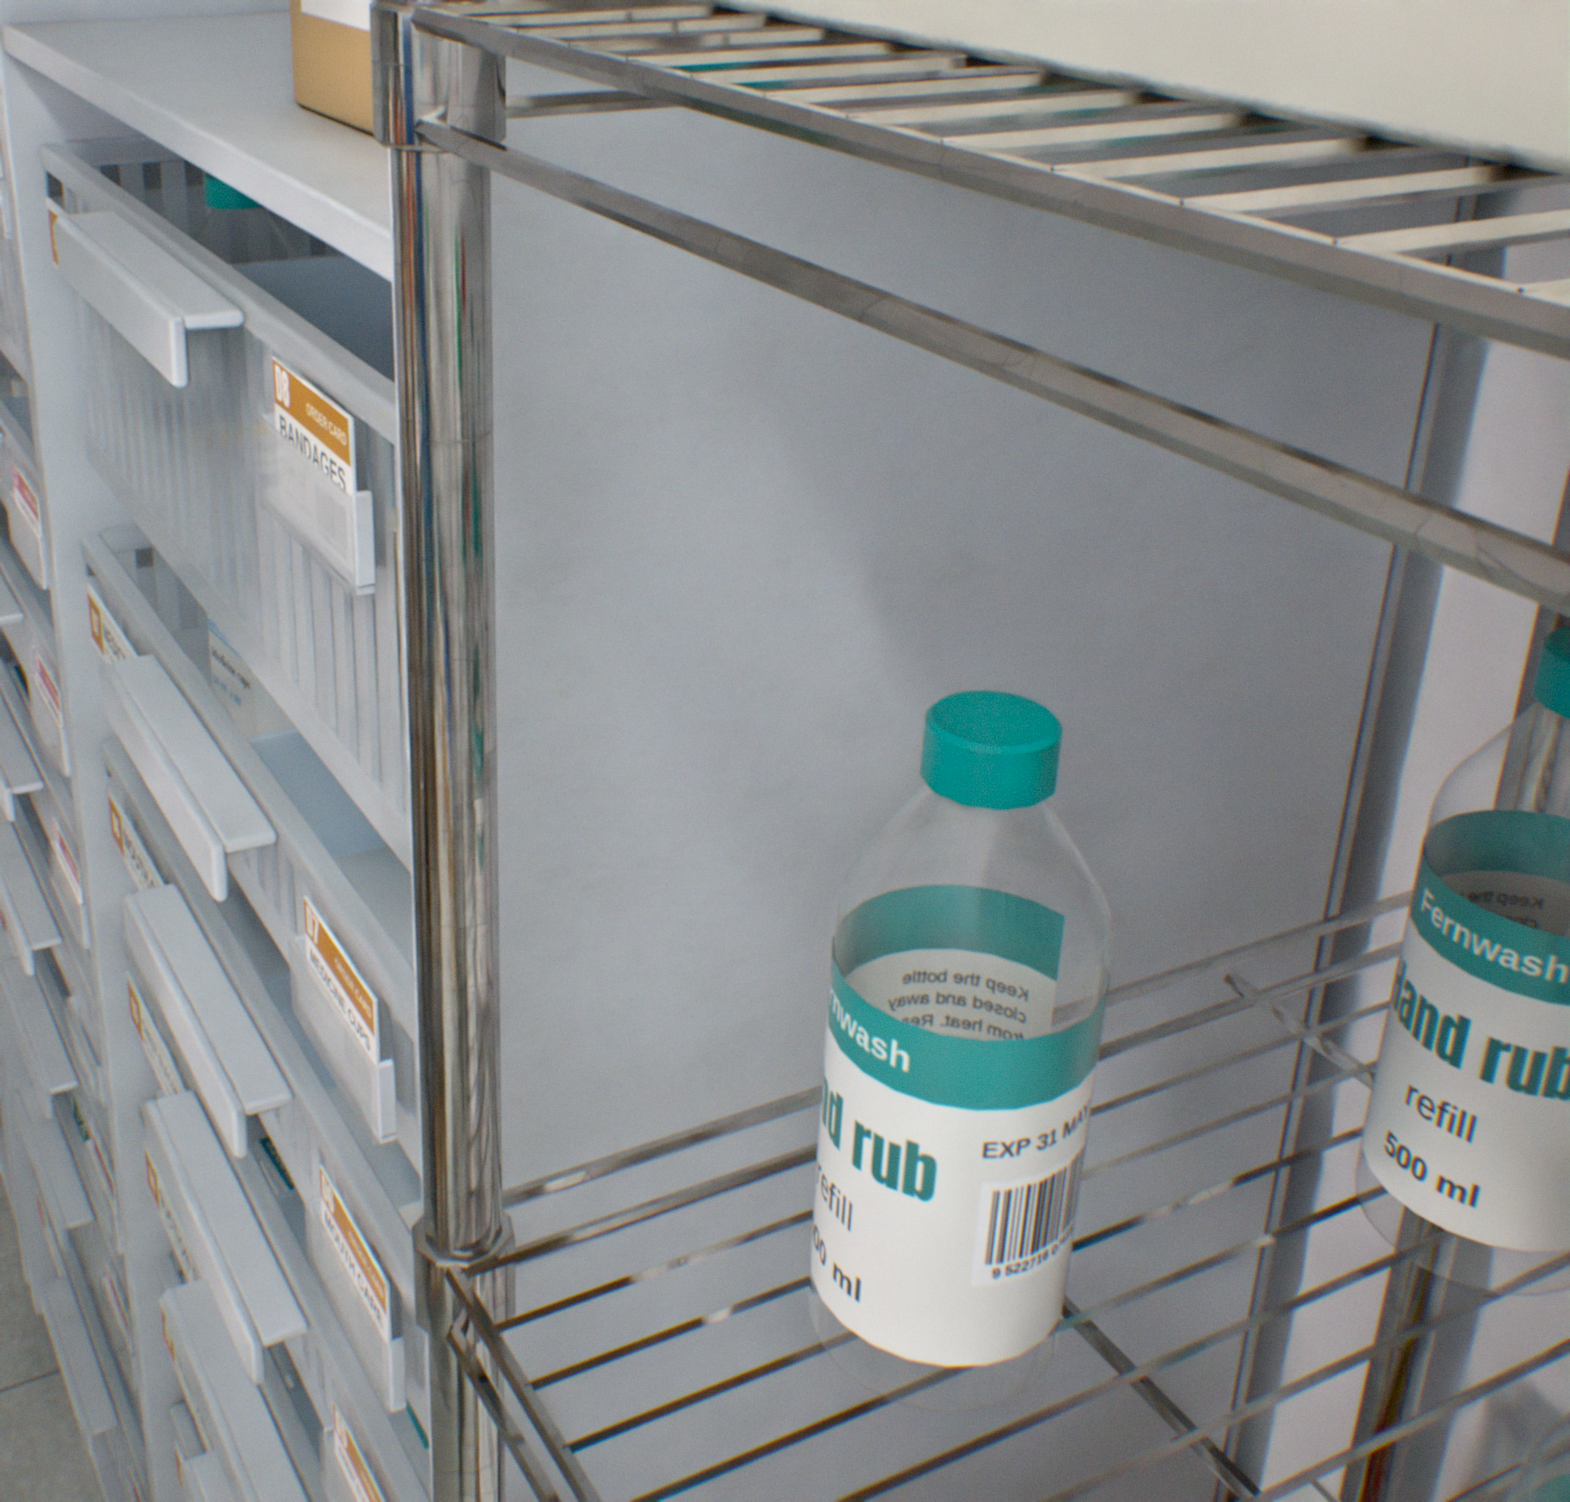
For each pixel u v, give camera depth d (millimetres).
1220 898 840
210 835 871
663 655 650
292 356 734
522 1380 530
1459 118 255
